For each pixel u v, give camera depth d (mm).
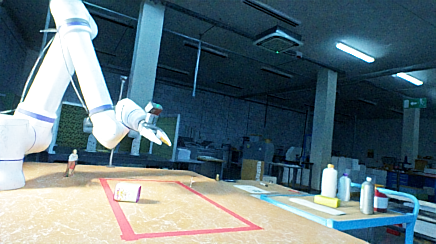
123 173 1653
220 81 11677
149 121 1181
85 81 1073
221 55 8024
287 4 4957
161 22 5426
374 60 7204
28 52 9621
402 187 8217
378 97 11309
